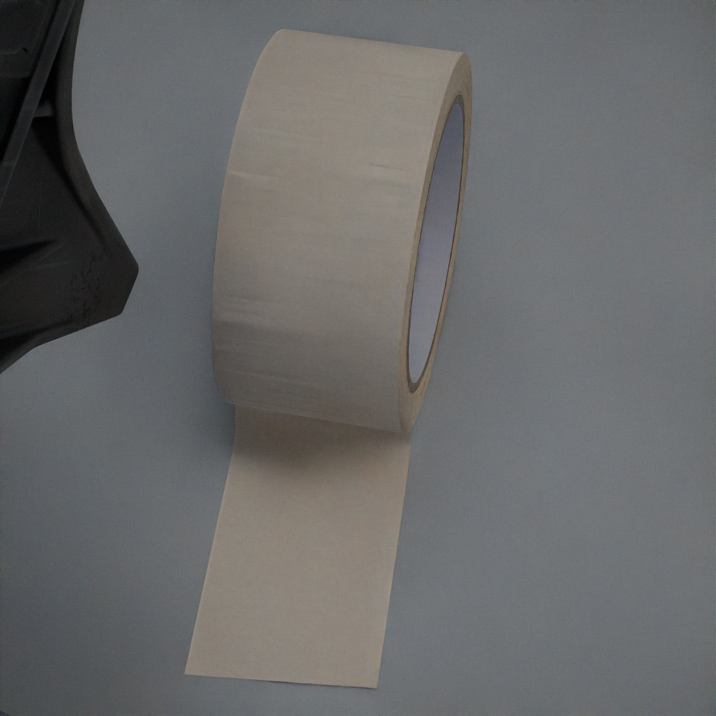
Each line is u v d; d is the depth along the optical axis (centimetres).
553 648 43.8
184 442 47.5
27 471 47.0
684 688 43.1
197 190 53.0
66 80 32.4
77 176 35.6
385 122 42.2
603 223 52.2
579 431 47.7
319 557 45.3
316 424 47.0
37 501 46.4
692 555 45.3
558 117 54.8
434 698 43.0
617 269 51.1
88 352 49.4
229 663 43.5
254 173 42.1
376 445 47.0
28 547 45.6
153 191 53.0
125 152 54.0
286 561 45.2
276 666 43.5
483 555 45.4
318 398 44.0
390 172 41.7
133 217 52.4
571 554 45.4
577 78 55.9
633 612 44.4
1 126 30.1
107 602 44.6
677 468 47.0
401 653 43.7
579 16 57.6
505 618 44.3
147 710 42.8
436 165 48.2
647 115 54.9
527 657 43.6
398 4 58.0
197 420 48.0
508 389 48.5
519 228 52.1
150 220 52.3
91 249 38.6
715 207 52.5
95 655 43.7
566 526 45.9
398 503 46.3
